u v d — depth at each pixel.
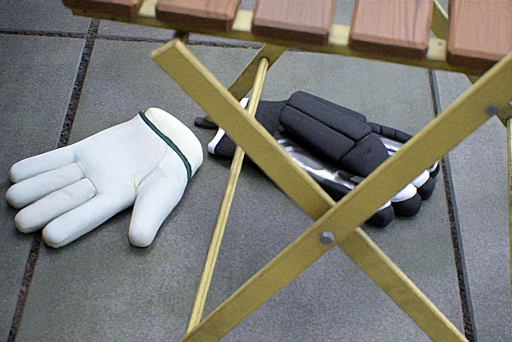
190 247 0.988
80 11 0.555
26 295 0.936
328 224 0.606
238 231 1.007
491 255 1.002
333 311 0.939
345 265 0.981
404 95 1.181
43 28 1.242
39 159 1.033
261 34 0.533
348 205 0.589
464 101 0.510
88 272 0.958
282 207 1.035
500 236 1.022
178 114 1.135
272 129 1.073
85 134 1.102
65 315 0.919
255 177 1.066
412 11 0.540
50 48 1.212
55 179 1.012
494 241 1.016
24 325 0.909
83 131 1.105
